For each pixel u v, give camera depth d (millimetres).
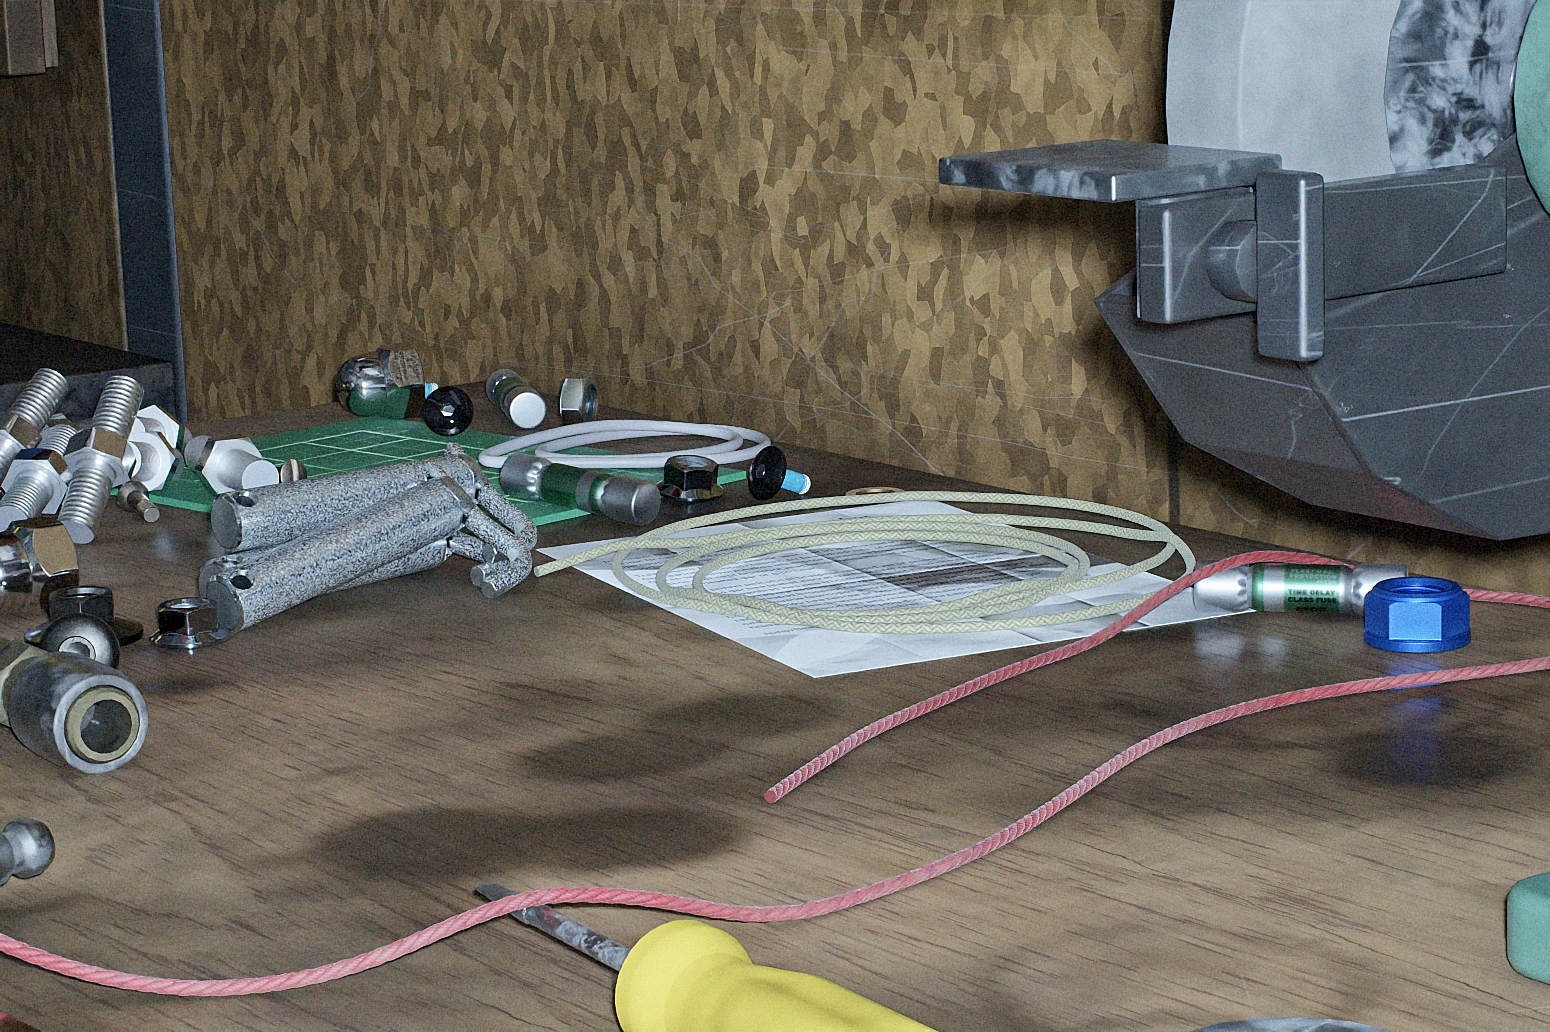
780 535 1031
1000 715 832
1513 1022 619
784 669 882
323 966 656
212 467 1104
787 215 1169
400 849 743
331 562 953
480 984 658
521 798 778
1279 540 1006
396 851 742
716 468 1095
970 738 813
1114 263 1045
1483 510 687
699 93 1199
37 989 664
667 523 1061
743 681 872
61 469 1090
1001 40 1071
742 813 761
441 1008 645
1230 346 668
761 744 814
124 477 1073
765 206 1178
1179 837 733
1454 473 681
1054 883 705
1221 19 660
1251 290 620
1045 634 907
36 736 809
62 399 1134
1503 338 684
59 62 1583
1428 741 797
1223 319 662
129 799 788
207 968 672
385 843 748
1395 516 708
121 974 654
